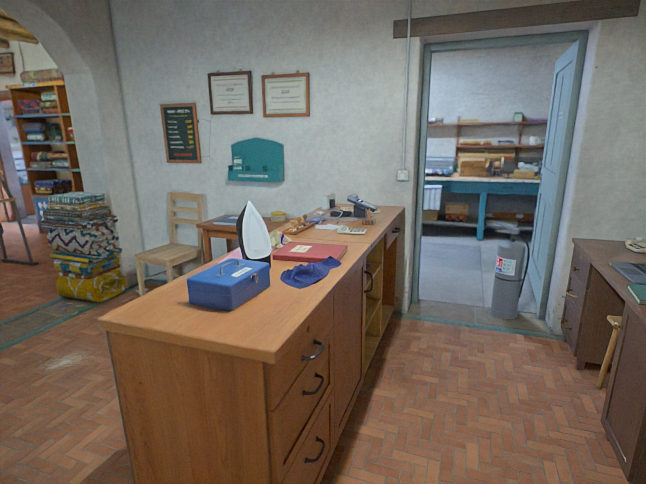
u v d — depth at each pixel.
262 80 3.187
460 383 2.389
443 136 5.958
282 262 1.747
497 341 2.859
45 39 3.257
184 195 3.707
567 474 1.748
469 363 2.594
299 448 1.341
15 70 6.152
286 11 3.001
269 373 1.086
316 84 3.068
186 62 3.399
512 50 5.379
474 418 2.097
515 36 2.748
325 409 1.588
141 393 1.273
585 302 2.379
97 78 3.460
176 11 3.309
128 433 1.351
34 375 2.531
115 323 1.214
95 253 3.498
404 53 2.799
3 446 1.953
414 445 1.923
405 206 3.078
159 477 1.356
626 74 2.409
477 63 5.559
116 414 2.166
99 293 3.565
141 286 3.592
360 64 2.919
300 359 1.282
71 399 2.295
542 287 3.117
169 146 3.670
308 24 2.971
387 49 2.830
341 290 1.667
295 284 1.486
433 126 5.970
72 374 2.536
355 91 2.982
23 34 5.731
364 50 2.885
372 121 2.996
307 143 3.217
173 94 3.525
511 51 5.386
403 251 3.178
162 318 1.229
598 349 2.421
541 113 5.455
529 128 5.550
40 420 2.128
